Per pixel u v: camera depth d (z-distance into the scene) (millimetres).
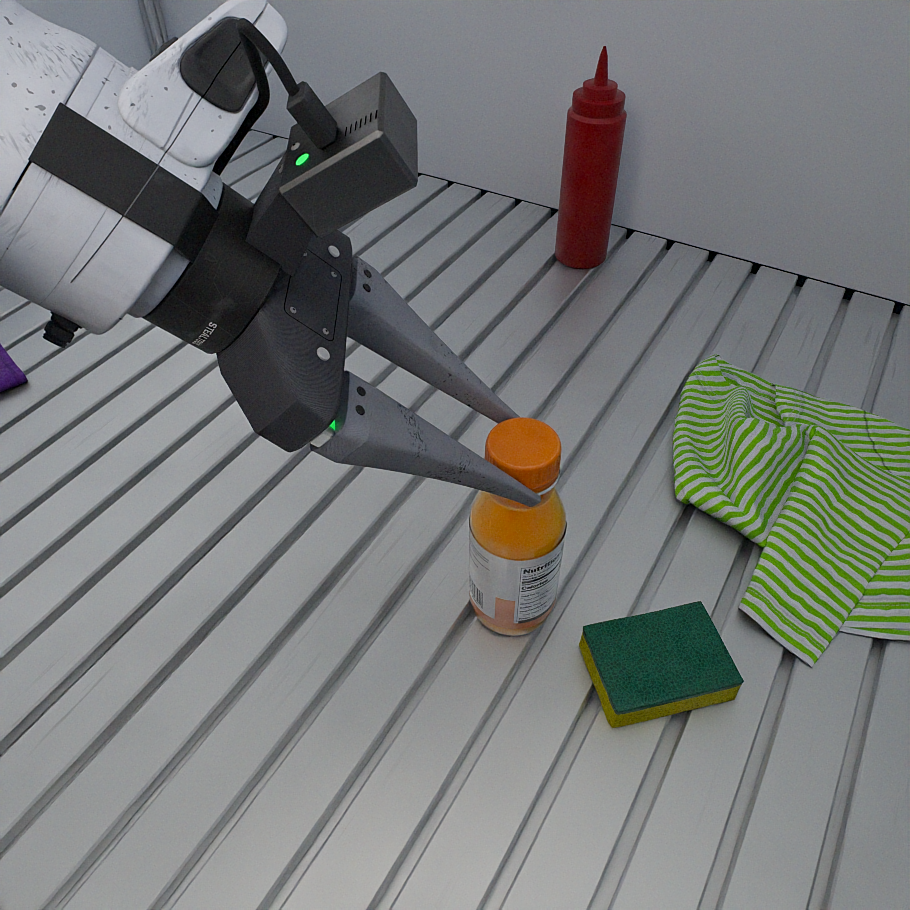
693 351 685
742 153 728
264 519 550
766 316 723
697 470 552
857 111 654
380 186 245
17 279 243
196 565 521
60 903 384
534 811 415
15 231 227
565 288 759
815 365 688
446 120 878
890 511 526
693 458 564
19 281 244
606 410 647
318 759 425
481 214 869
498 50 791
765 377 658
